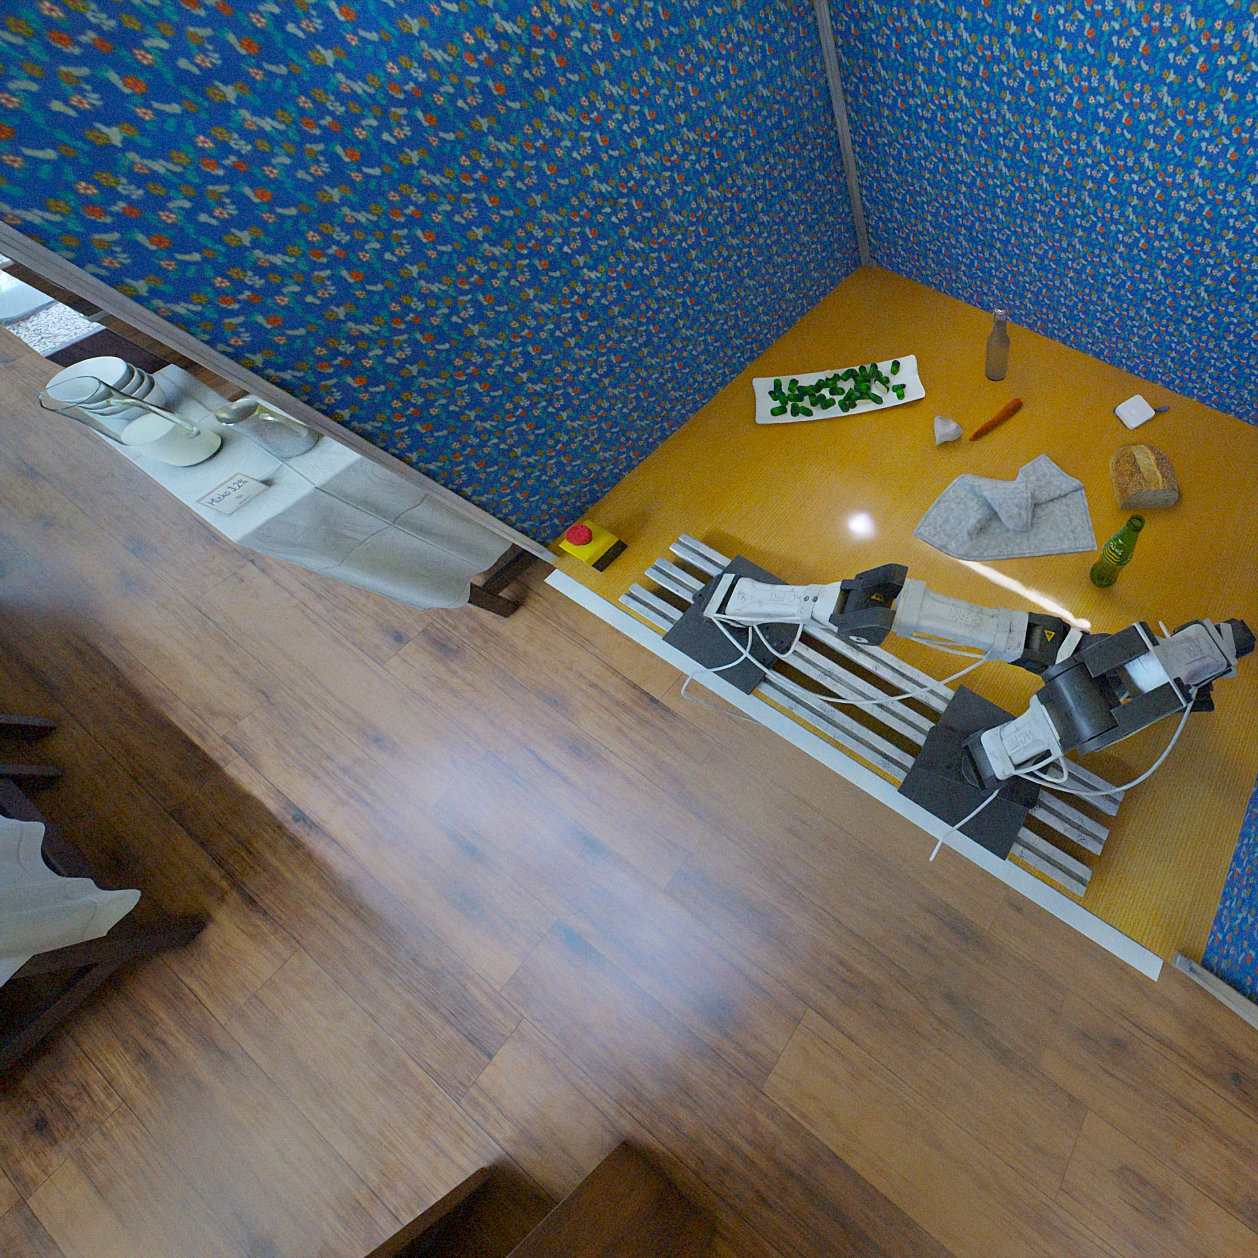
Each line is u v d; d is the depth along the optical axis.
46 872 1.241
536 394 0.875
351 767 1.600
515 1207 1.211
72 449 2.052
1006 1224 1.236
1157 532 1.108
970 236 1.232
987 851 0.829
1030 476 1.152
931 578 1.034
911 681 0.908
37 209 0.451
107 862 1.465
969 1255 1.212
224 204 0.530
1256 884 0.744
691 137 0.898
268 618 1.791
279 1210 1.191
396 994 1.368
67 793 1.534
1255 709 0.949
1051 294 1.247
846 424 1.198
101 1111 1.247
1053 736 0.552
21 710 1.627
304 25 0.522
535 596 1.871
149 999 1.341
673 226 0.944
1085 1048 1.387
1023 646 0.697
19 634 1.729
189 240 0.523
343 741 1.631
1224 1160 1.303
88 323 1.261
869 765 0.875
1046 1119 1.321
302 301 0.606
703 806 1.598
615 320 0.932
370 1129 1.256
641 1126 1.280
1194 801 0.874
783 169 1.089
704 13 0.826
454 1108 1.279
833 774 1.656
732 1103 1.307
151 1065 1.287
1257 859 0.772
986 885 1.541
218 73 0.494
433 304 0.708
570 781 1.611
